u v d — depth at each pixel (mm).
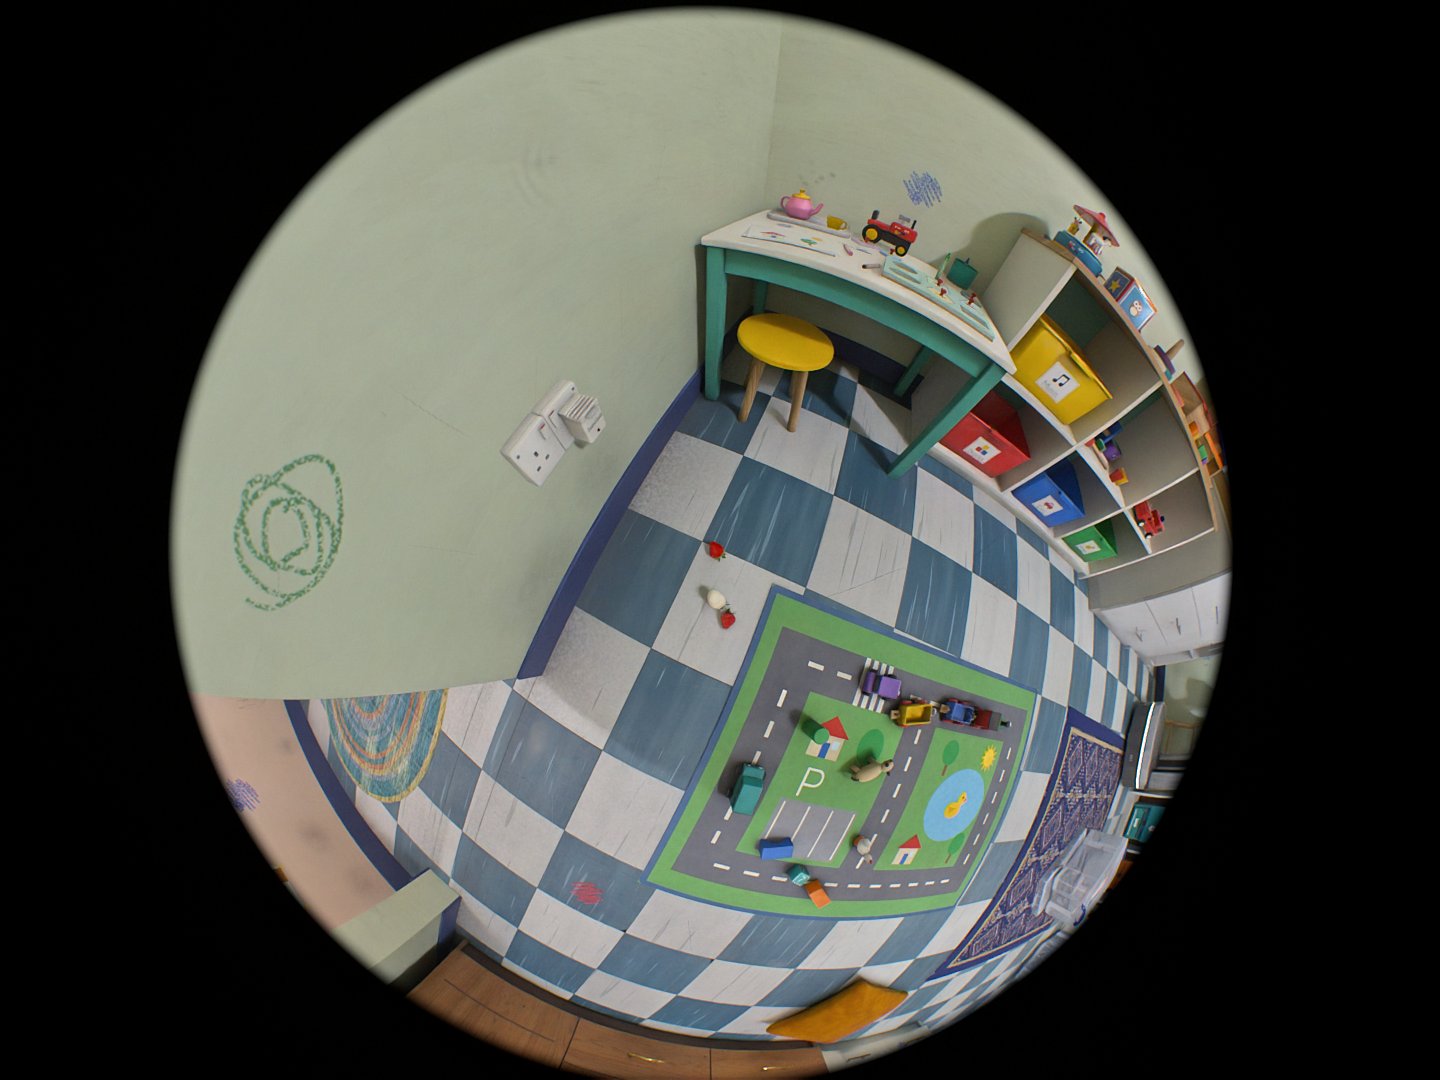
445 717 570
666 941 364
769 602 684
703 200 351
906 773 525
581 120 92
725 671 639
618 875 452
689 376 778
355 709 526
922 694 594
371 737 503
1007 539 738
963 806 460
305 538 105
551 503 468
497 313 207
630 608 685
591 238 241
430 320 146
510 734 573
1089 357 276
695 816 518
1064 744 448
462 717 576
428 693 584
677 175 257
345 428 118
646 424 680
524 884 410
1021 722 522
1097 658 540
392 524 197
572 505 534
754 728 591
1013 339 339
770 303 908
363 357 107
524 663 540
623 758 569
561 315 287
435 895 281
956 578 697
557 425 354
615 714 604
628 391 536
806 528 748
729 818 515
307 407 78
